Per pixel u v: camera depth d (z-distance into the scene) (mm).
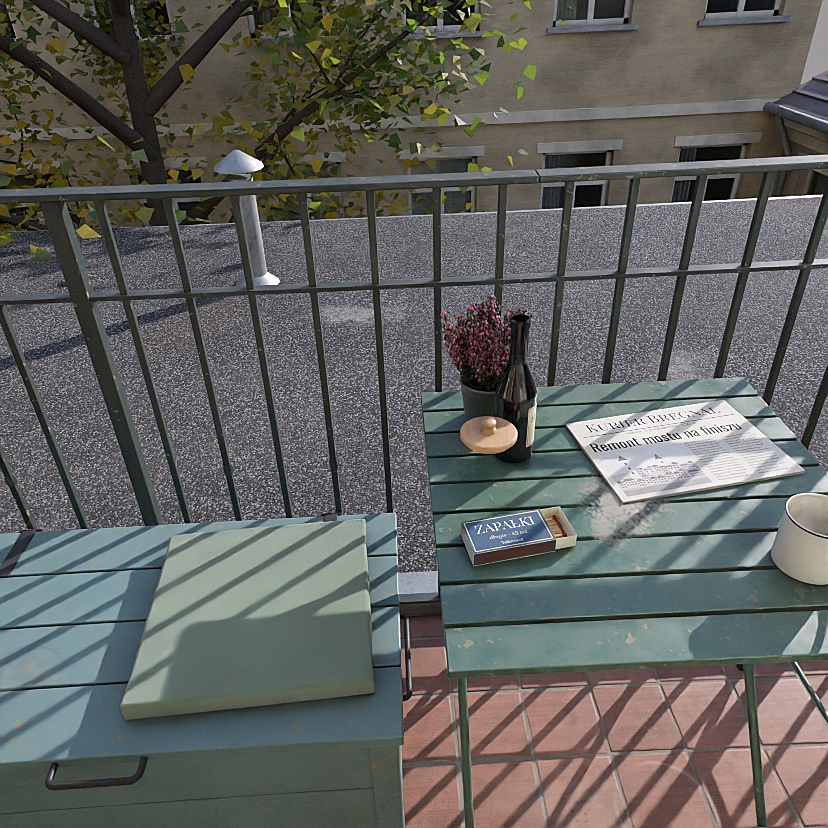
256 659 1034
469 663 772
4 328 1223
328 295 3341
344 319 3105
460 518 971
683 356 2717
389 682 1034
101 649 1103
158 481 2148
